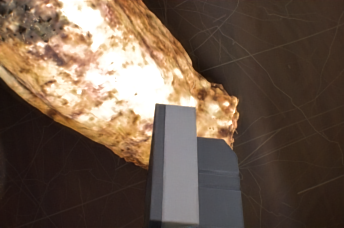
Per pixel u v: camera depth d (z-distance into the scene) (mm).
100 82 242
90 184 294
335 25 280
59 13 231
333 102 287
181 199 135
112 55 239
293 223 299
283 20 279
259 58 283
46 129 288
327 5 278
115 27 238
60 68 239
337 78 285
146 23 250
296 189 296
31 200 295
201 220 138
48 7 230
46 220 297
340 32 281
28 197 295
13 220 297
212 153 155
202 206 141
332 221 299
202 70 283
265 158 292
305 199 297
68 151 290
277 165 293
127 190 295
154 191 136
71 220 297
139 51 243
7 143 289
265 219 299
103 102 247
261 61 283
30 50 235
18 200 295
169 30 279
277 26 280
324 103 287
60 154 291
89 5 233
